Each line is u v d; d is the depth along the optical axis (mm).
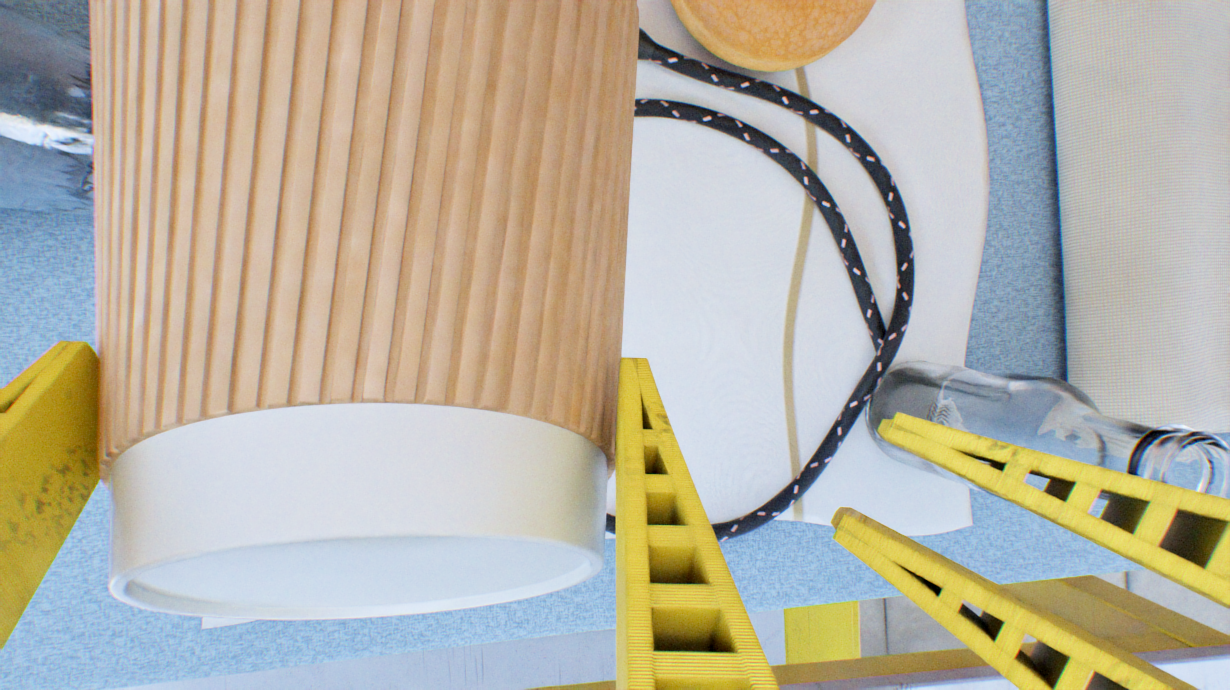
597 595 395
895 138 405
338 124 119
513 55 133
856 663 531
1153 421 397
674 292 393
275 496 107
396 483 109
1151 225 395
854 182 403
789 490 397
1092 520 115
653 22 388
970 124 409
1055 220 418
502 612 389
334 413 110
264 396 110
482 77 129
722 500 399
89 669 367
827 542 409
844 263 401
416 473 110
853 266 397
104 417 123
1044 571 425
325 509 106
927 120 406
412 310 115
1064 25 402
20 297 358
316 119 119
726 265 396
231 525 107
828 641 1108
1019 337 418
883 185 398
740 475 400
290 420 109
